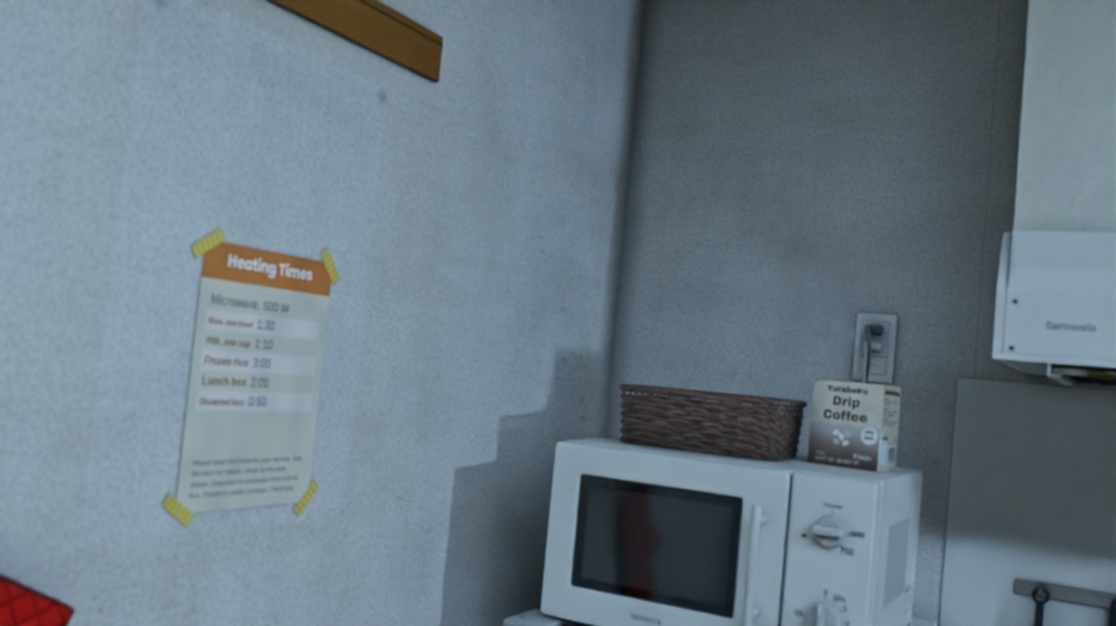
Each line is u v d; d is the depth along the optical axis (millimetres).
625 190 2072
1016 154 1751
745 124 1980
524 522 1791
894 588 1386
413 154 1457
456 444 1593
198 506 1148
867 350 1766
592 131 1932
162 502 1106
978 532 1721
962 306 1768
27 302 956
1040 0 1428
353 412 1374
